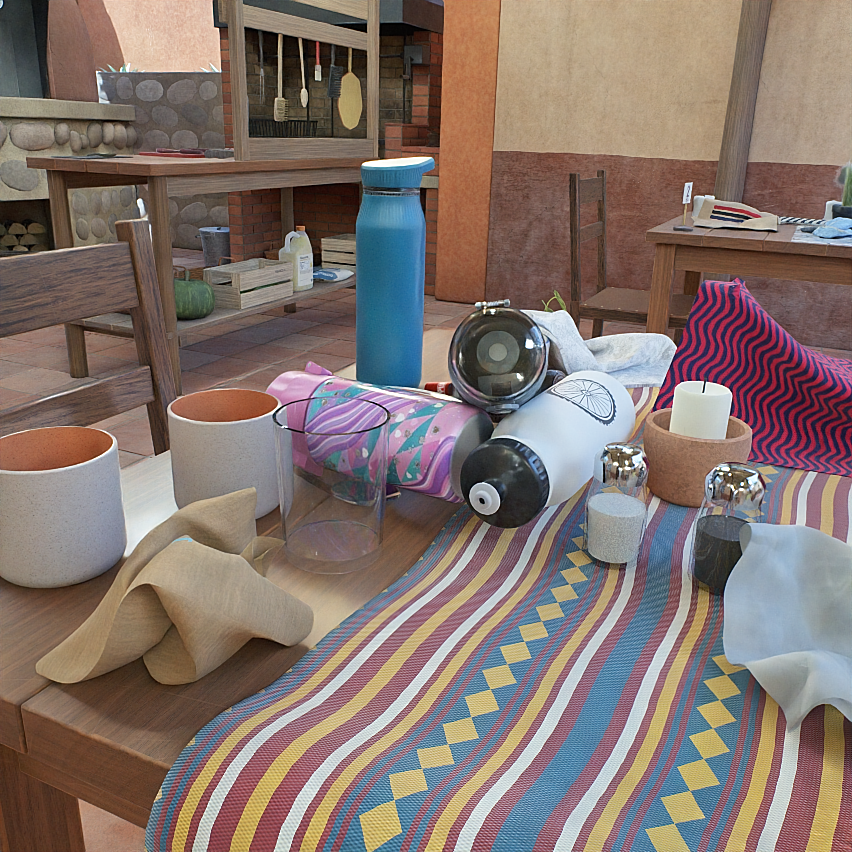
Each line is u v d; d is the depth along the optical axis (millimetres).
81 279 1000
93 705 404
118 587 422
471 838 322
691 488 627
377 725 391
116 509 514
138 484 651
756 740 393
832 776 371
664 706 414
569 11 4406
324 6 3760
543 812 338
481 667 440
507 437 538
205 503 467
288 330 4367
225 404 631
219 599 398
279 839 330
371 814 334
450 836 323
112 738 382
